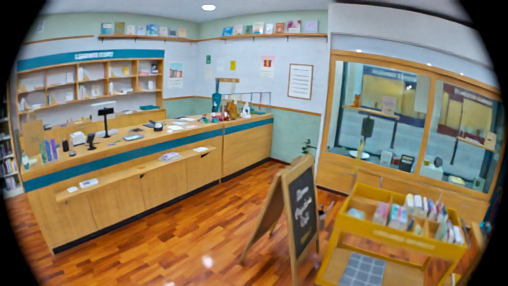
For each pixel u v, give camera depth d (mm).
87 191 1554
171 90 4724
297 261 1616
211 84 4928
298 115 3924
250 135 3710
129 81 3815
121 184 2044
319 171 3282
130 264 1652
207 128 2916
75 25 2507
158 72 4221
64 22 2298
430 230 1140
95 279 1348
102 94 3411
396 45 2453
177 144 2564
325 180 3254
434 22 1790
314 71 3566
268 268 1845
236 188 3294
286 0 2975
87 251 1631
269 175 3795
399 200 1491
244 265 1869
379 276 1423
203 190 3156
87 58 2760
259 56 4090
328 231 2386
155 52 3843
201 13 3920
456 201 2075
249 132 3668
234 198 3020
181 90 4950
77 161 1594
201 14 3998
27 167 1155
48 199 1354
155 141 2308
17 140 2102
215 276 1708
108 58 3092
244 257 1875
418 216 1225
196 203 2819
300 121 3927
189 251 1973
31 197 1191
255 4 3318
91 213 1773
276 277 1739
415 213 1232
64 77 2673
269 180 3614
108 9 2779
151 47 3994
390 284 1331
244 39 4183
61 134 2608
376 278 1410
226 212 2688
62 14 2193
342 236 1819
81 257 1526
